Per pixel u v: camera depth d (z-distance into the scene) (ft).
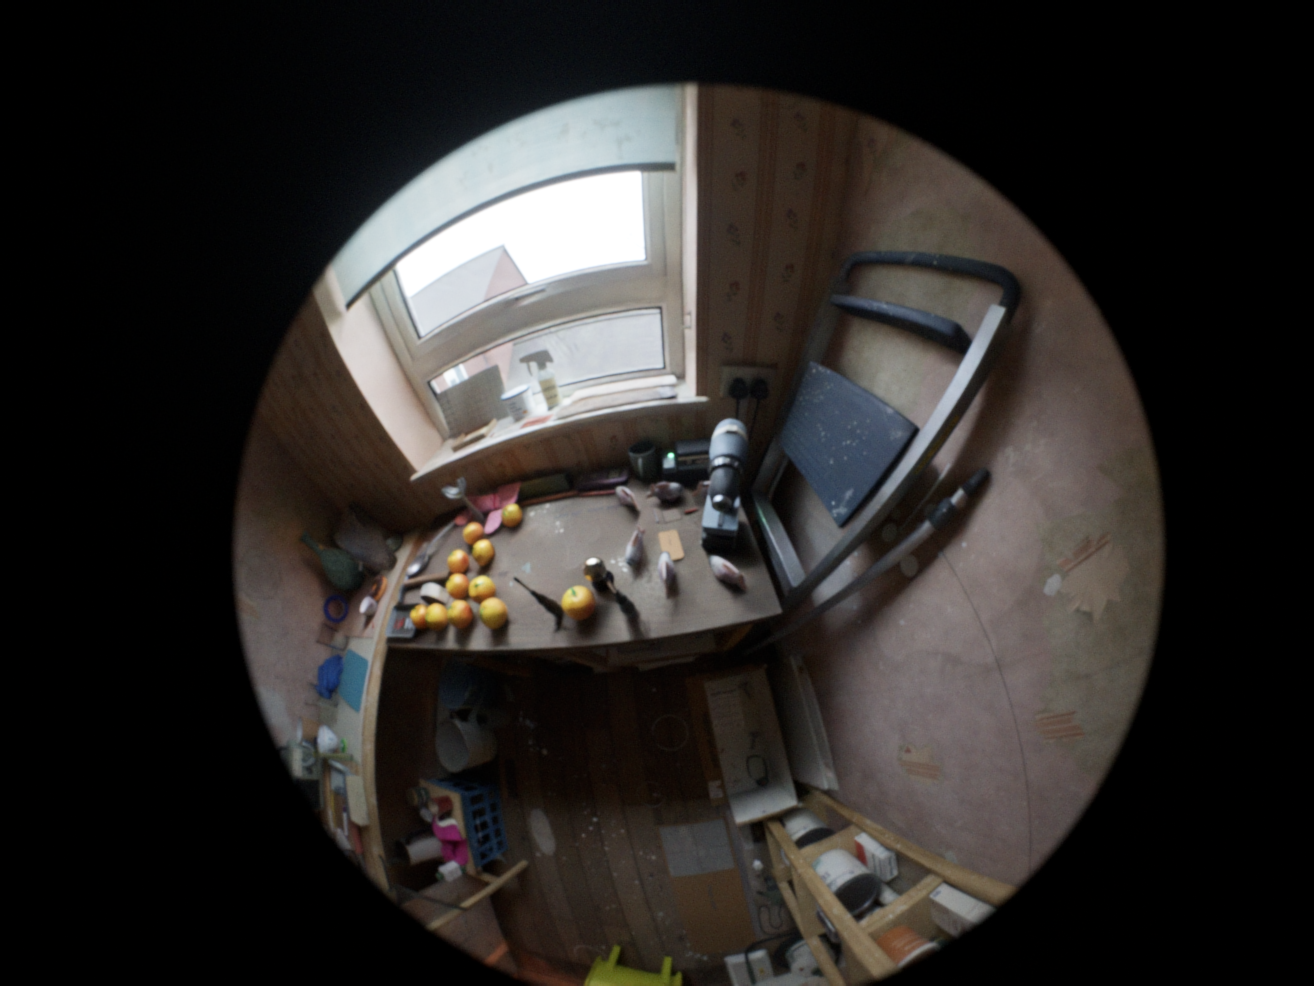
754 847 1.795
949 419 0.602
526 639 1.272
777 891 1.198
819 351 1.317
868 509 1.133
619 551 1.686
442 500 1.875
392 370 0.796
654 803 2.262
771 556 2.647
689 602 1.471
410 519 1.845
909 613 1.178
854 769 1.546
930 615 1.008
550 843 1.573
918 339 0.667
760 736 2.847
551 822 1.824
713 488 0.981
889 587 1.358
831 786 1.792
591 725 2.914
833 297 0.877
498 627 1.241
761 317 1.293
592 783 2.360
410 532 1.816
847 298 0.792
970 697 0.648
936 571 0.965
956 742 0.643
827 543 2.077
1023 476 0.407
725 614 1.427
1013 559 0.502
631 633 1.347
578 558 1.646
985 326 0.263
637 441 2.106
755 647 2.848
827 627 2.199
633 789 2.375
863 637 1.650
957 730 0.666
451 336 1.030
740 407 1.945
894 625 1.312
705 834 1.961
